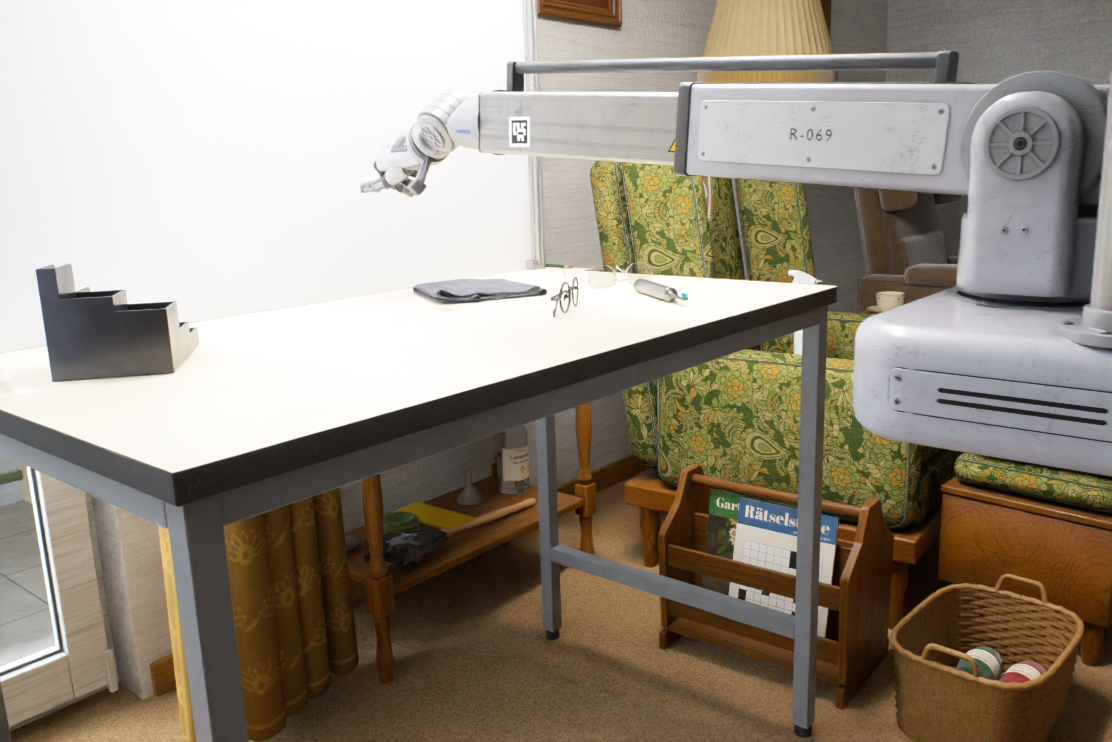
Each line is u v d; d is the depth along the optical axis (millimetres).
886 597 1876
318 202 1487
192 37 1297
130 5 1228
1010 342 641
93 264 1230
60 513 1723
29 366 1066
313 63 1450
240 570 1559
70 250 1206
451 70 1669
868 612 1795
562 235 2680
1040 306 751
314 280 1498
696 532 2009
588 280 1562
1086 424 611
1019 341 639
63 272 982
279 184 1429
